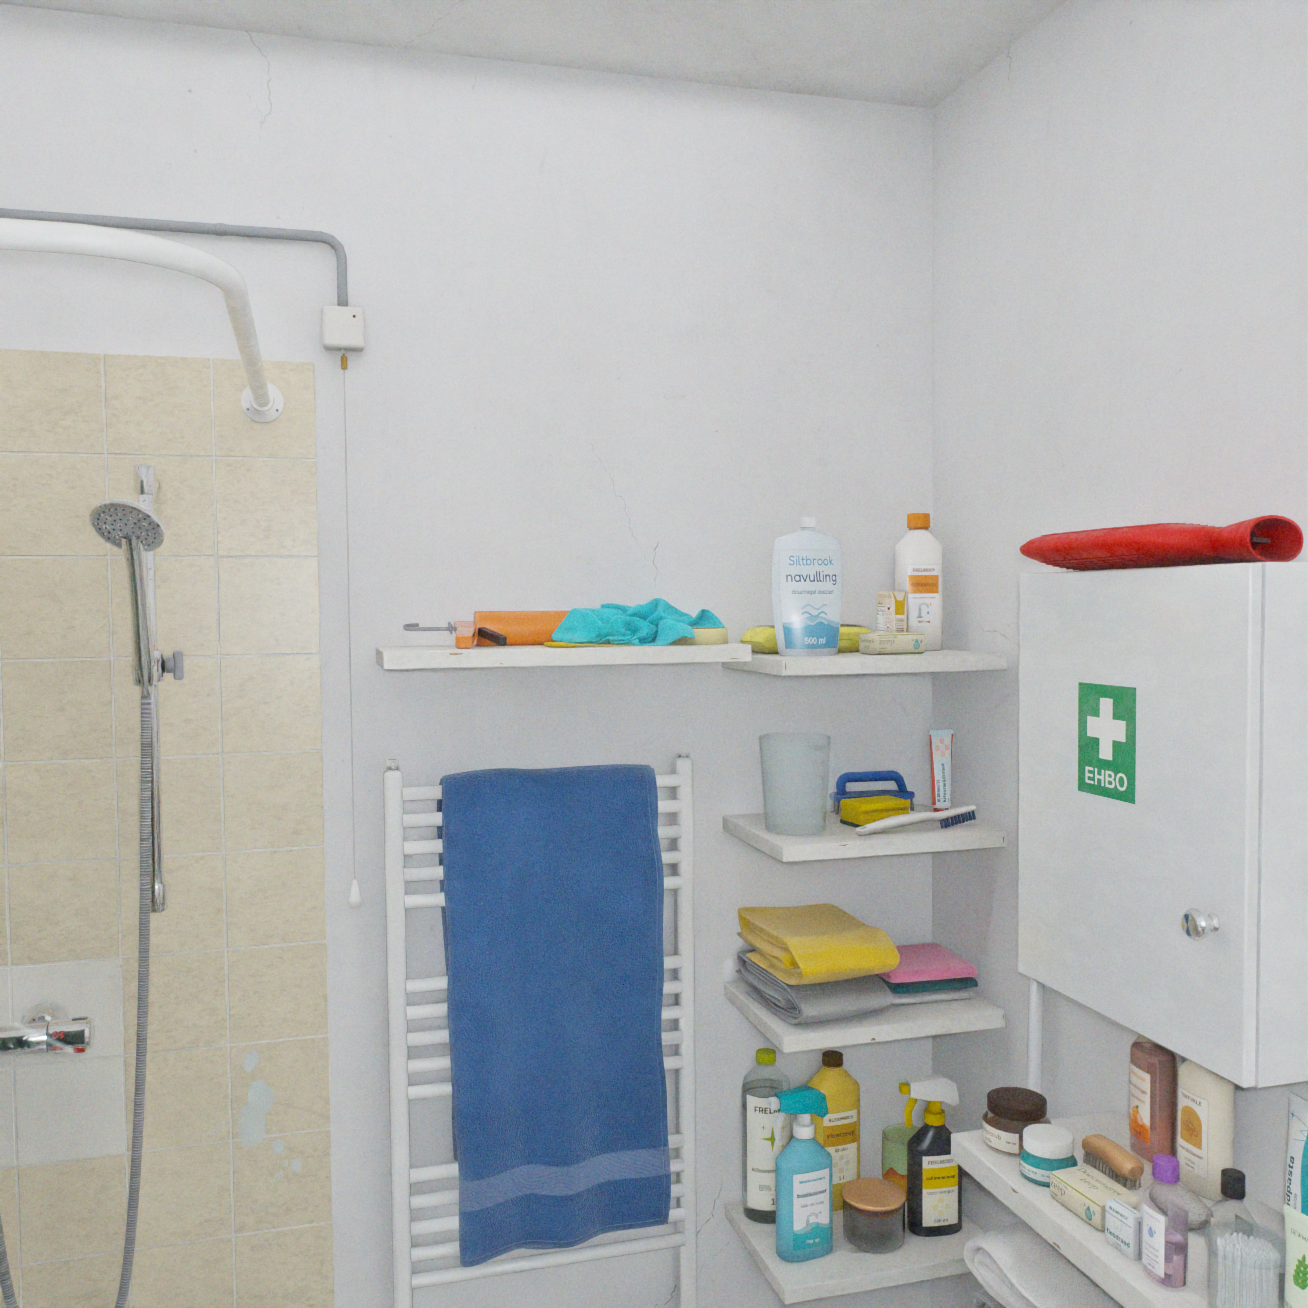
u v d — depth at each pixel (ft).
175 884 6.039
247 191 6.034
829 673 5.996
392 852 6.140
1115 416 5.488
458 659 5.694
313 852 6.213
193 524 5.993
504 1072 6.165
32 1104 5.903
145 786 5.629
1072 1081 5.910
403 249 6.249
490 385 6.398
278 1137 6.224
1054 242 5.908
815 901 7.026
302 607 6.150
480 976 6.099
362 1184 6.388
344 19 5.890
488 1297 6.597
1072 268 5.773
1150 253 5.237
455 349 6.341
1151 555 4.433
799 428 6.879
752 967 6.684
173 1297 6.118
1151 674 4.496
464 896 6.079
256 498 6.069
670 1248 6.872
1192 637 4.281
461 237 6.326
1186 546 4.345
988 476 6.528
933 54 6.324
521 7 5.787
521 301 6.424
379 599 6.288
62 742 5.872
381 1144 6.407
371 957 6.353
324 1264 6.314
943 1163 6.537
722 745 6.832
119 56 5.852
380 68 6.181
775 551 6.198
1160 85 5.154
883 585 7.061
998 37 6.140
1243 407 4.735
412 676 6.350
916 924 7.210
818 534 6.235
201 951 6.092
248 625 6.083
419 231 6.267
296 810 6.182
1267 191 4.593
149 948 6.019
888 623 6.553
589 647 5.886
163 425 5.937
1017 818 6.327
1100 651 4.785
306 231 6.065
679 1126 6.643
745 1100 6.862
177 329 5.972
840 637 6.550
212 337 6.017
